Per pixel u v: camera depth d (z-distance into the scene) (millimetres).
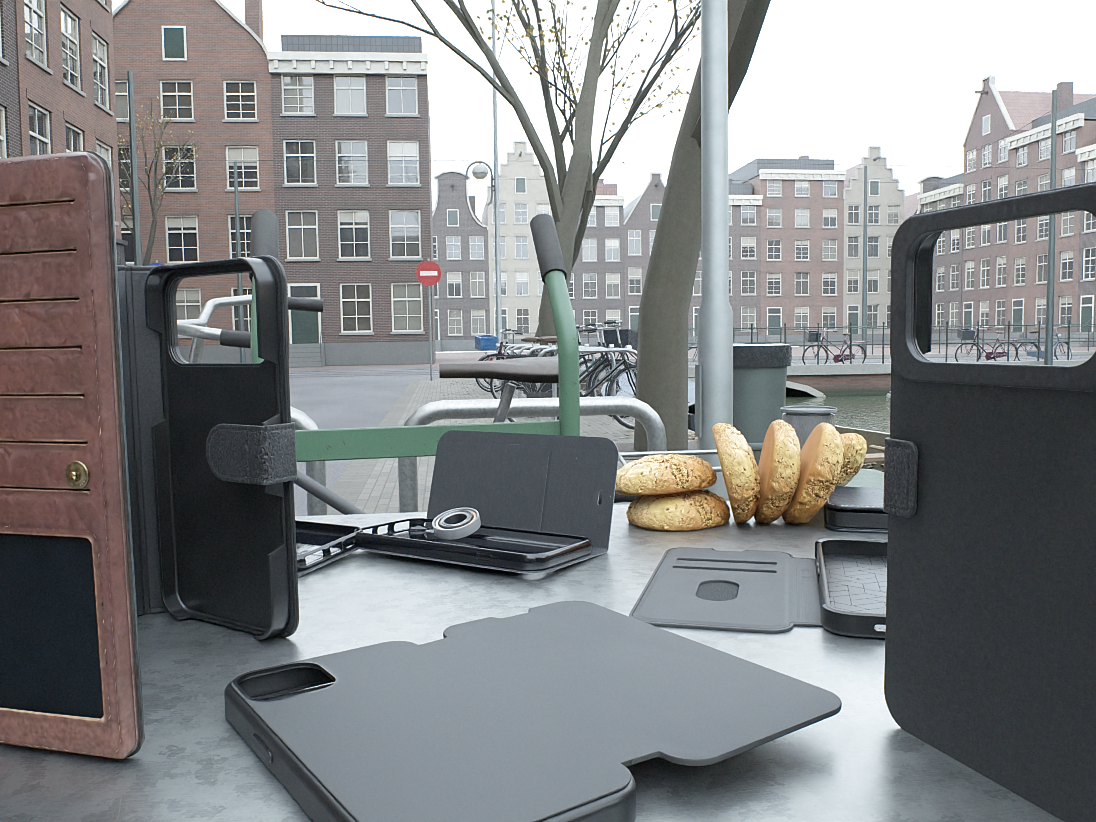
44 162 265
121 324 422
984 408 259
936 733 282
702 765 254
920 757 277
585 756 257
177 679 352
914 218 280
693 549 546
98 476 270
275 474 380
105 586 273
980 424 261
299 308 2064
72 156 263
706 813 248
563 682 313
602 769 249
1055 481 237
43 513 276
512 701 297
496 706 293
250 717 290
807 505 601
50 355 270
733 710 287
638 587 475
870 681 340
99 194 264
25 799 258
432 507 627
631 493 615
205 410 414
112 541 272
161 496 429
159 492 428
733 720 279
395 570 517
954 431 271
